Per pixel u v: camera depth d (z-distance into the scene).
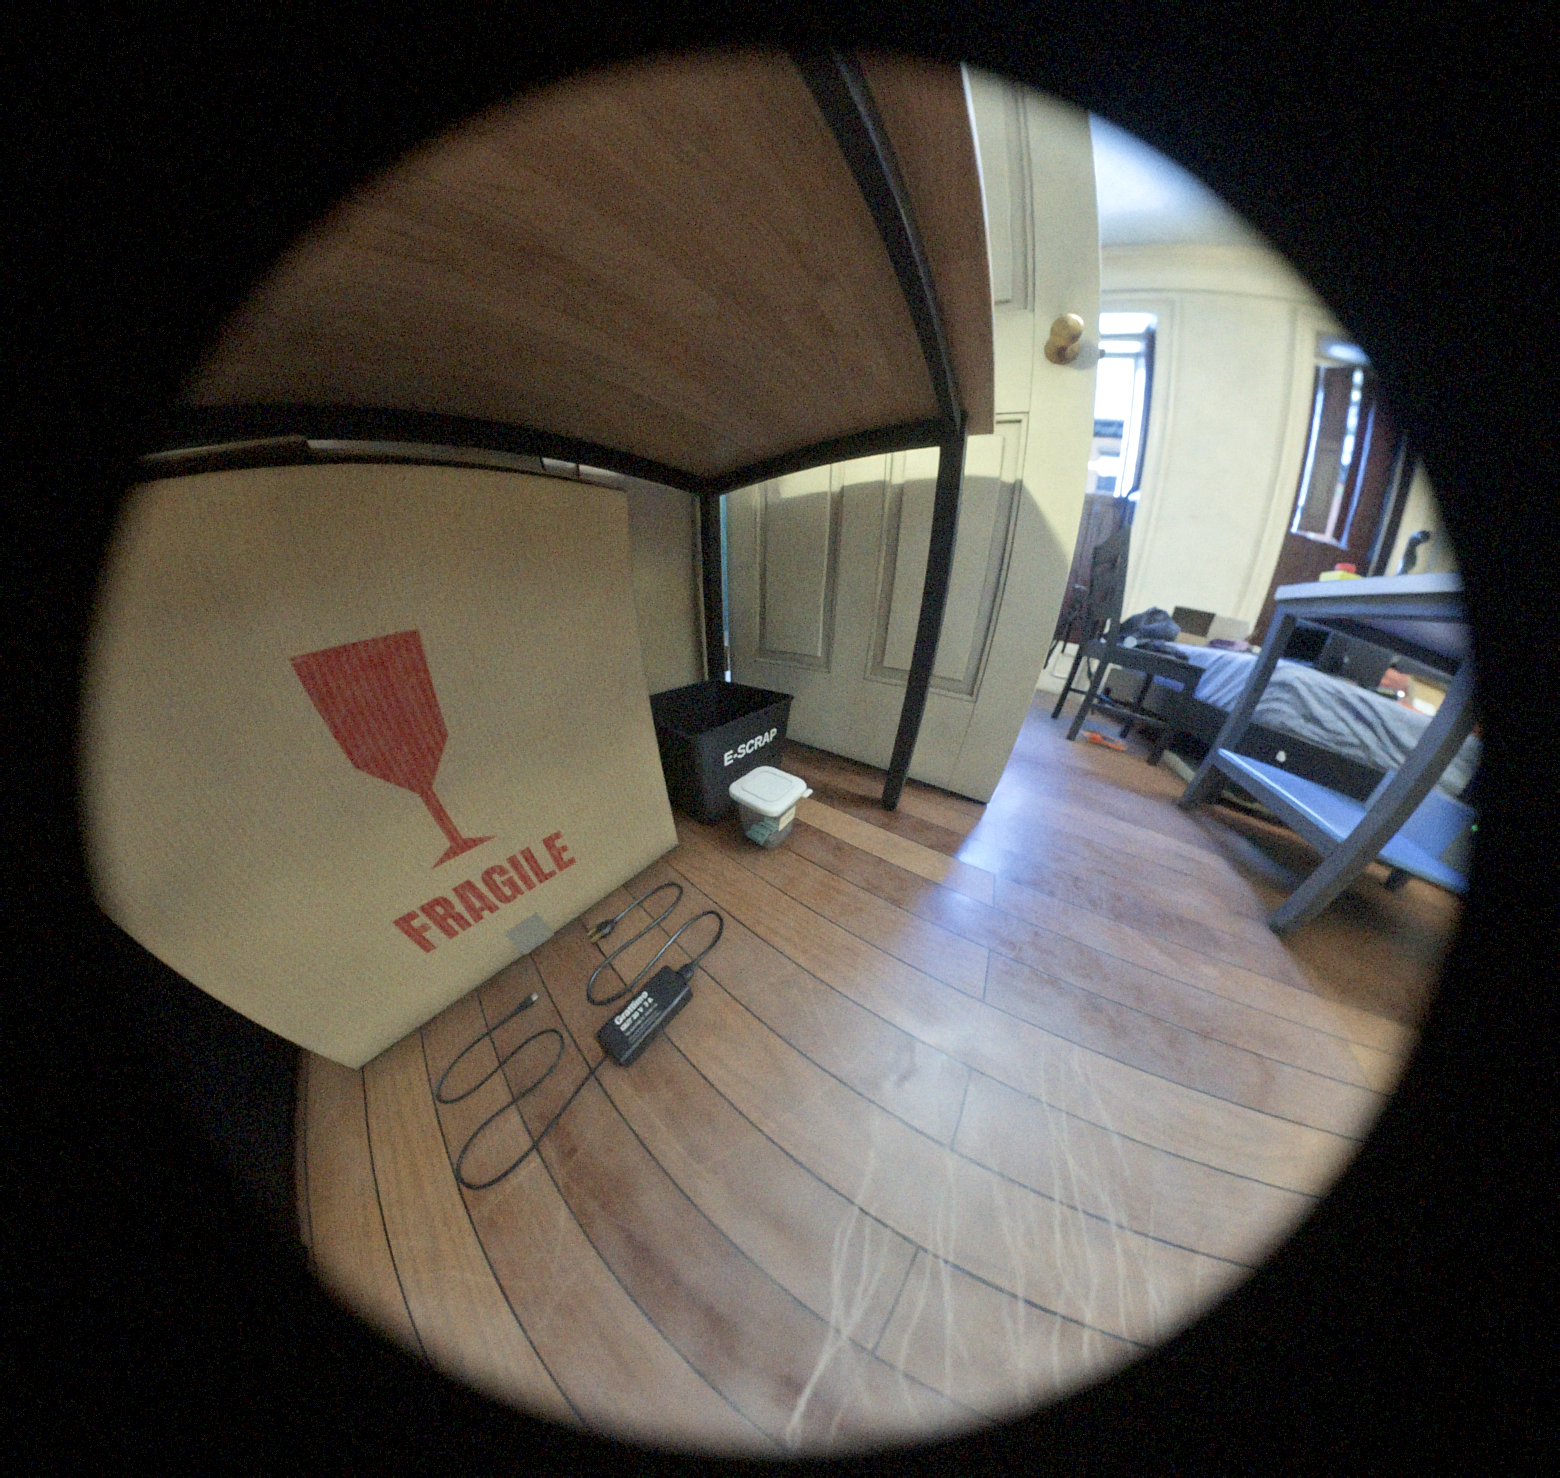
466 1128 0.132
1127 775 0.777
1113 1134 0.122
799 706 0.879
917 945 0.357
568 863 0.345
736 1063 0.238
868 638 0.676
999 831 0.563
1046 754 0.918
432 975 0.208
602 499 0.249
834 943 0.367
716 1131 0.181
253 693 0.075
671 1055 0.239
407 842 0.185
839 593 0.672
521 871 0.291
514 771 0.265
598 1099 0.190
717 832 0.567
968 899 0.419
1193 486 0.814
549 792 0.304
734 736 0.538
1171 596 1.145
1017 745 0.983
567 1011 0.260
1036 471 0.348
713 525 0.640
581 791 0.340
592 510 0.246
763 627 0.859
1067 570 0.387
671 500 0.623
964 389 0.240
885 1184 0.140
